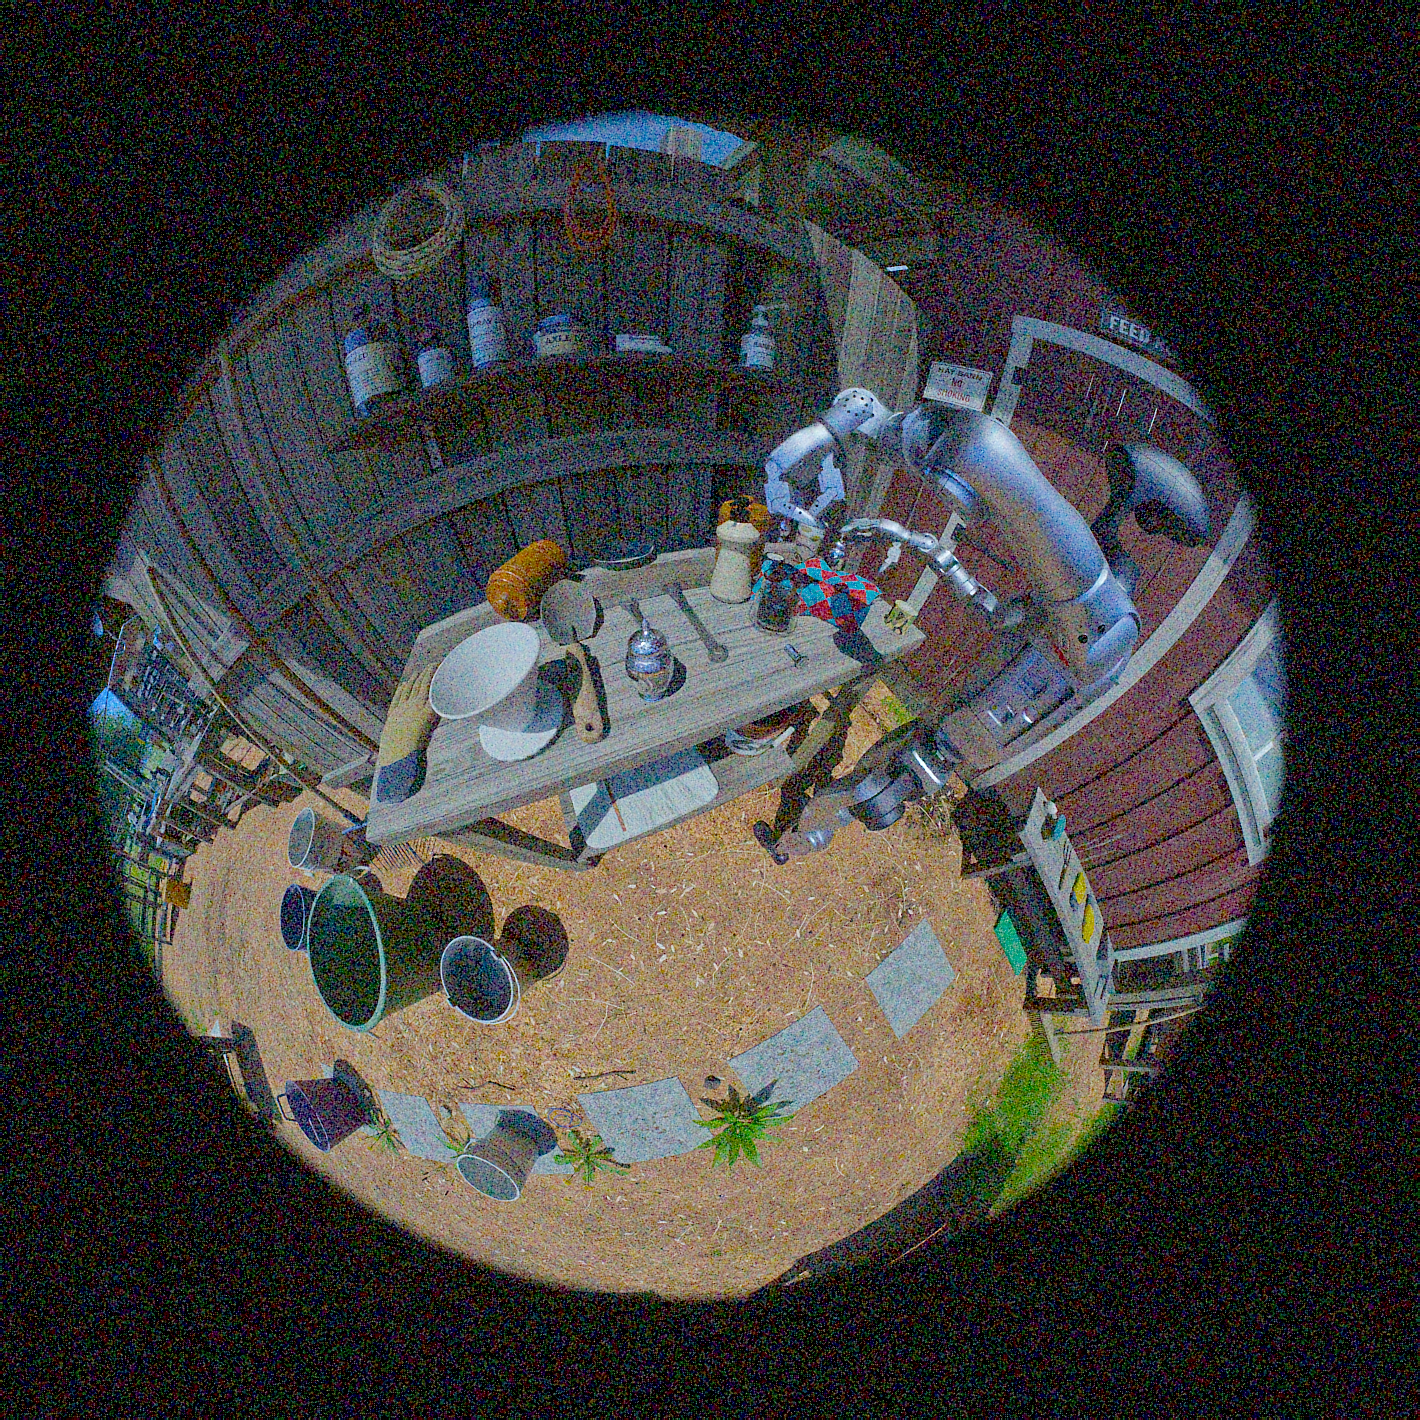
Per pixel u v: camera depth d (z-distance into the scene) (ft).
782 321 0.818
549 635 1.143
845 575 1.615
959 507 0.333
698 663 1.150
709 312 0.739
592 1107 0.934
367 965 1.081
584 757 0.872
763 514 1.331
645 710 0.997
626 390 1.156
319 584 0.758
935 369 1.152
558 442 1.233
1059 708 0.429
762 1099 1.071
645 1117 0.911
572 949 2.285
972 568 2.501
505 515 1.537
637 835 2.543
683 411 1.414
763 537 1.453
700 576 1.637
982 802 3.281
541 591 1.266
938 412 0.267
